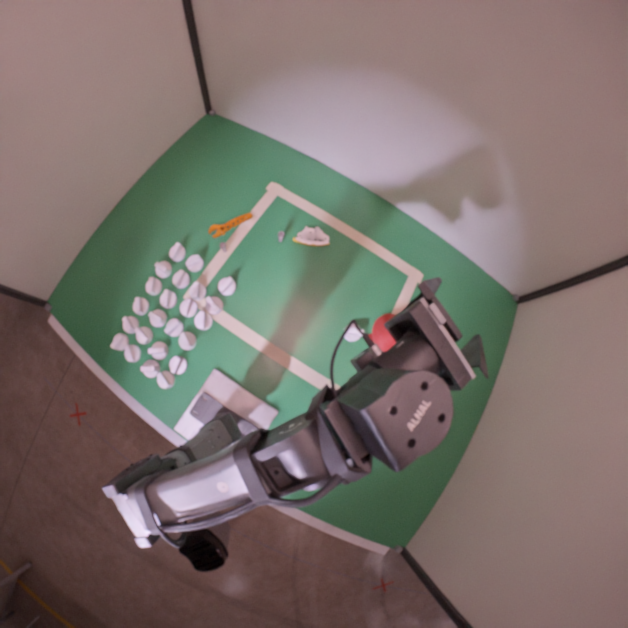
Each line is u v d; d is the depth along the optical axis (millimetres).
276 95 734
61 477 1266
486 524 400
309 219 840
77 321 728
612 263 393
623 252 352
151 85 654
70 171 595
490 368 725
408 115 555
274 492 201
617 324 339
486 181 557
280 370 717
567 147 331
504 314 776
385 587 1122
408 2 317
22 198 495
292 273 791
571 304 525
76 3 300
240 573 1166
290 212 844
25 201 508
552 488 308
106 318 735
